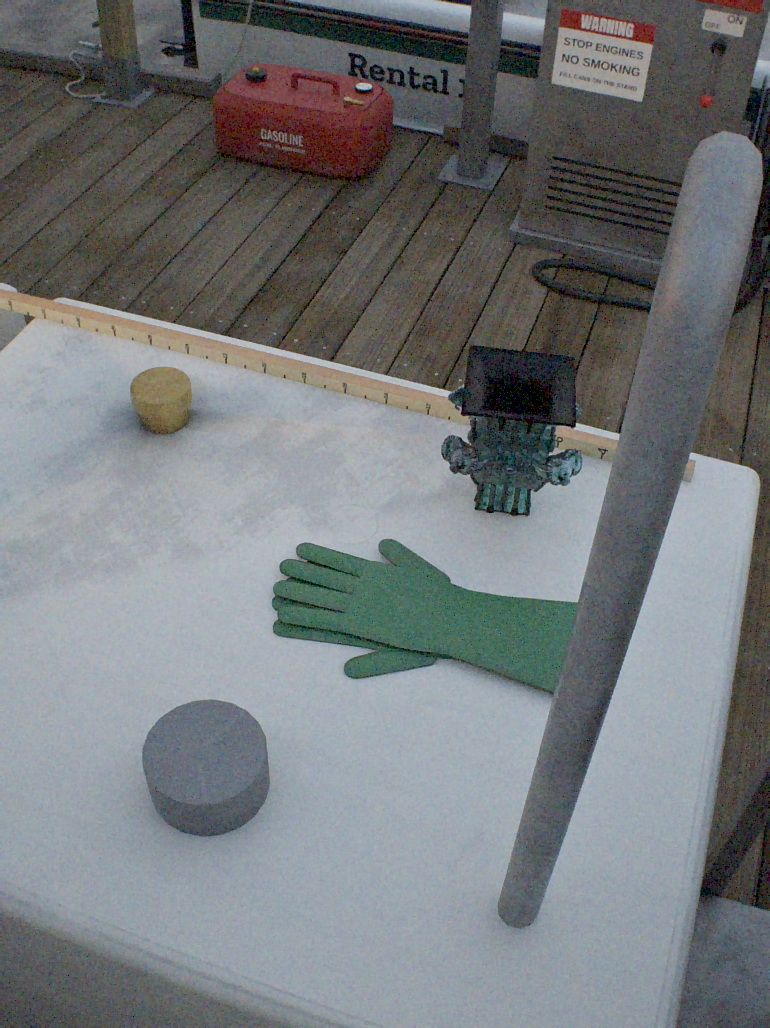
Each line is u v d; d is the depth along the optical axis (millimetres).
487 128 3169
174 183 3177
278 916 787
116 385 1222
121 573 1020
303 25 3585
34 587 1001
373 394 1218
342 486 1122
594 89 2660
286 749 892
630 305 2804
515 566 1054
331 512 1094
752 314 2834
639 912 802
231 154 3278
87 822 832
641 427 443
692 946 1427
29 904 781
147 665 945
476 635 972
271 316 2704
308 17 3514
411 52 3513
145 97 3597
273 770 877
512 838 844
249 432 1175
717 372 2637
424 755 895
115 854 814
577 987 758
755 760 1836
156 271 2827
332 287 2810
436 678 953
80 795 849
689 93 2587
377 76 3628
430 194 3198
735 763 1830
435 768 887
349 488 1120
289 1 3509
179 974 756
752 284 2628
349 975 757
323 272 2861
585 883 818
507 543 1076
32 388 1211
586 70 2633
